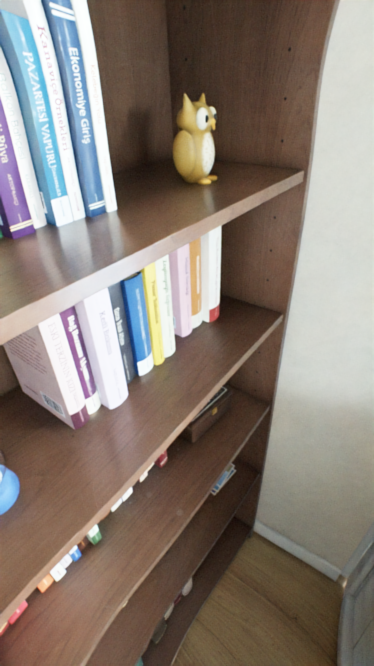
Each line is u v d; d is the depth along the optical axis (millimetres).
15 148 328
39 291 258
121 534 646
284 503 1157
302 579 1200
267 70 519
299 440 962
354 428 824
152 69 584
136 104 585
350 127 531
